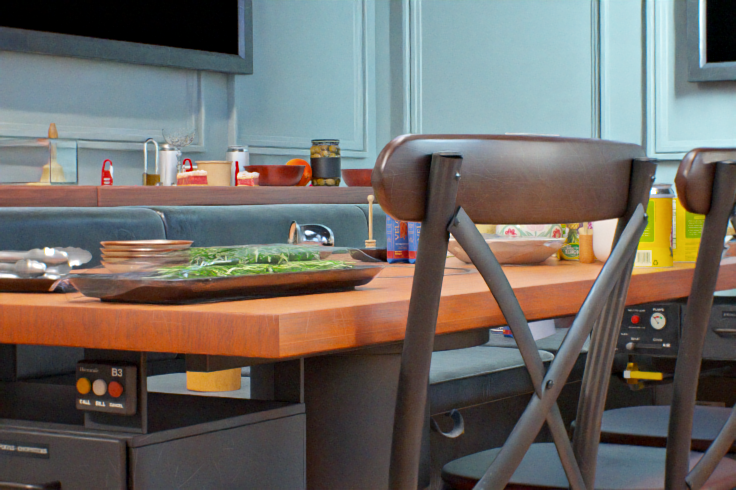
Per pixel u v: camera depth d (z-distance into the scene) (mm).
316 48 5403
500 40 5449
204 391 3158
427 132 5611
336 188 4585
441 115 5579
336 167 4684
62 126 4358
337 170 4687
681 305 3575
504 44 5441
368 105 5630
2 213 3226
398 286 1870
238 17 4912
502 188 1578
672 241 2317
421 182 1510
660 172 5154
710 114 5059
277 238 3982
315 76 5399
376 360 2159
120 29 4457
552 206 1640
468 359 3785
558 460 2345
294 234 2710
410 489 1560
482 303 1758
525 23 5397
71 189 3656
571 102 5314
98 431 1655
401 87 5662
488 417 3788
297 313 1458
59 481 1651
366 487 2158
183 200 3998
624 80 5212
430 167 1514
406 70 5618
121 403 1621
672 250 2317
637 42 5184
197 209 3761
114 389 1620
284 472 1841
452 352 3925
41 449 1664
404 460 1554
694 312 1997
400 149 1492
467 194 1546
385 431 2167
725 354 3509
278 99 5218
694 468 2037
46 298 1698
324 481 2154
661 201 2296
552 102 5351
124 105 4579
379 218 4399
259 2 5127
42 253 1807
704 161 1959
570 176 1661
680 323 3573
